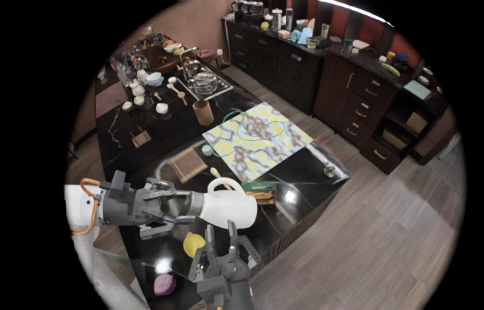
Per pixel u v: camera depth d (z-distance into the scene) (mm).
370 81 1357
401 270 1307
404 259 1349
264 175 808
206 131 961
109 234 1506
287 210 720
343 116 1800
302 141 907
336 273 1330
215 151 887
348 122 1792
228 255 314
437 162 1848
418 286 1227
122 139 960
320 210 980
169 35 2047
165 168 842
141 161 869
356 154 1915
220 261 307
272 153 872
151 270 609
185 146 910
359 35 1575
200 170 826
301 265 1370
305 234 1493
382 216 1550
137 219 316
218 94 1136
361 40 1594
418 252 1368
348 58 1375
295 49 1699
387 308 1173
